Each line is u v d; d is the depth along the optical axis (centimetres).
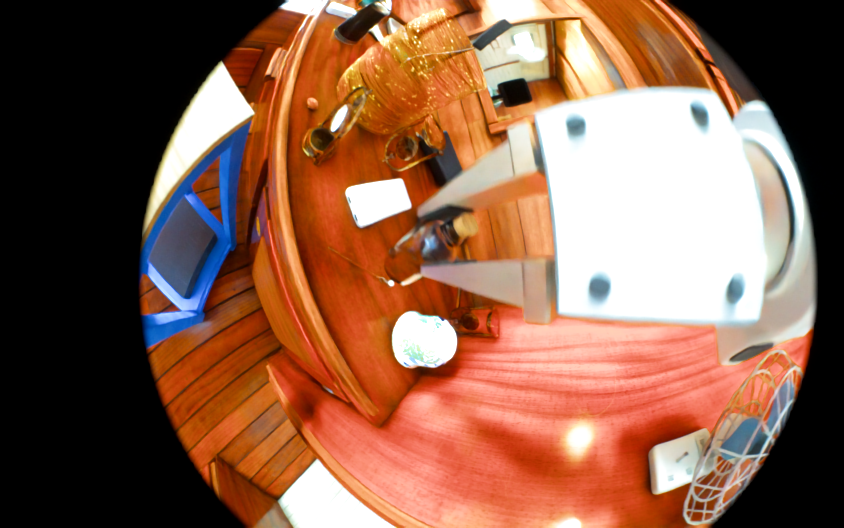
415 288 39.2
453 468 17.1
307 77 10.1
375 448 20.0
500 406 26.6
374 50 11.7
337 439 20.4
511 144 6.6
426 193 45.0
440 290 48.0
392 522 9.7
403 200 34.8
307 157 16.5
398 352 30.1
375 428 24.0
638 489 6.9
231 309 35.1
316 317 17.0
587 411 20.9
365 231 28.0
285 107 8.7
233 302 36.5
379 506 10.4
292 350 35.6
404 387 31.9
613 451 13.4
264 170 15.0
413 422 25.5
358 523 22.4
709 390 11.3
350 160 23.9
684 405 12.8
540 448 17.9
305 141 15.1
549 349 37.1
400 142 27.5
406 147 27.8
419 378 36.5
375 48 11.8
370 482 13.8
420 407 28.7
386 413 26.4
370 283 28.6
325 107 16.3
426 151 41.5
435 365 30.2
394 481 14.7
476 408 27.1
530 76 33.2
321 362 23.0
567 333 40.4
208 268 20.5
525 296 7.3
